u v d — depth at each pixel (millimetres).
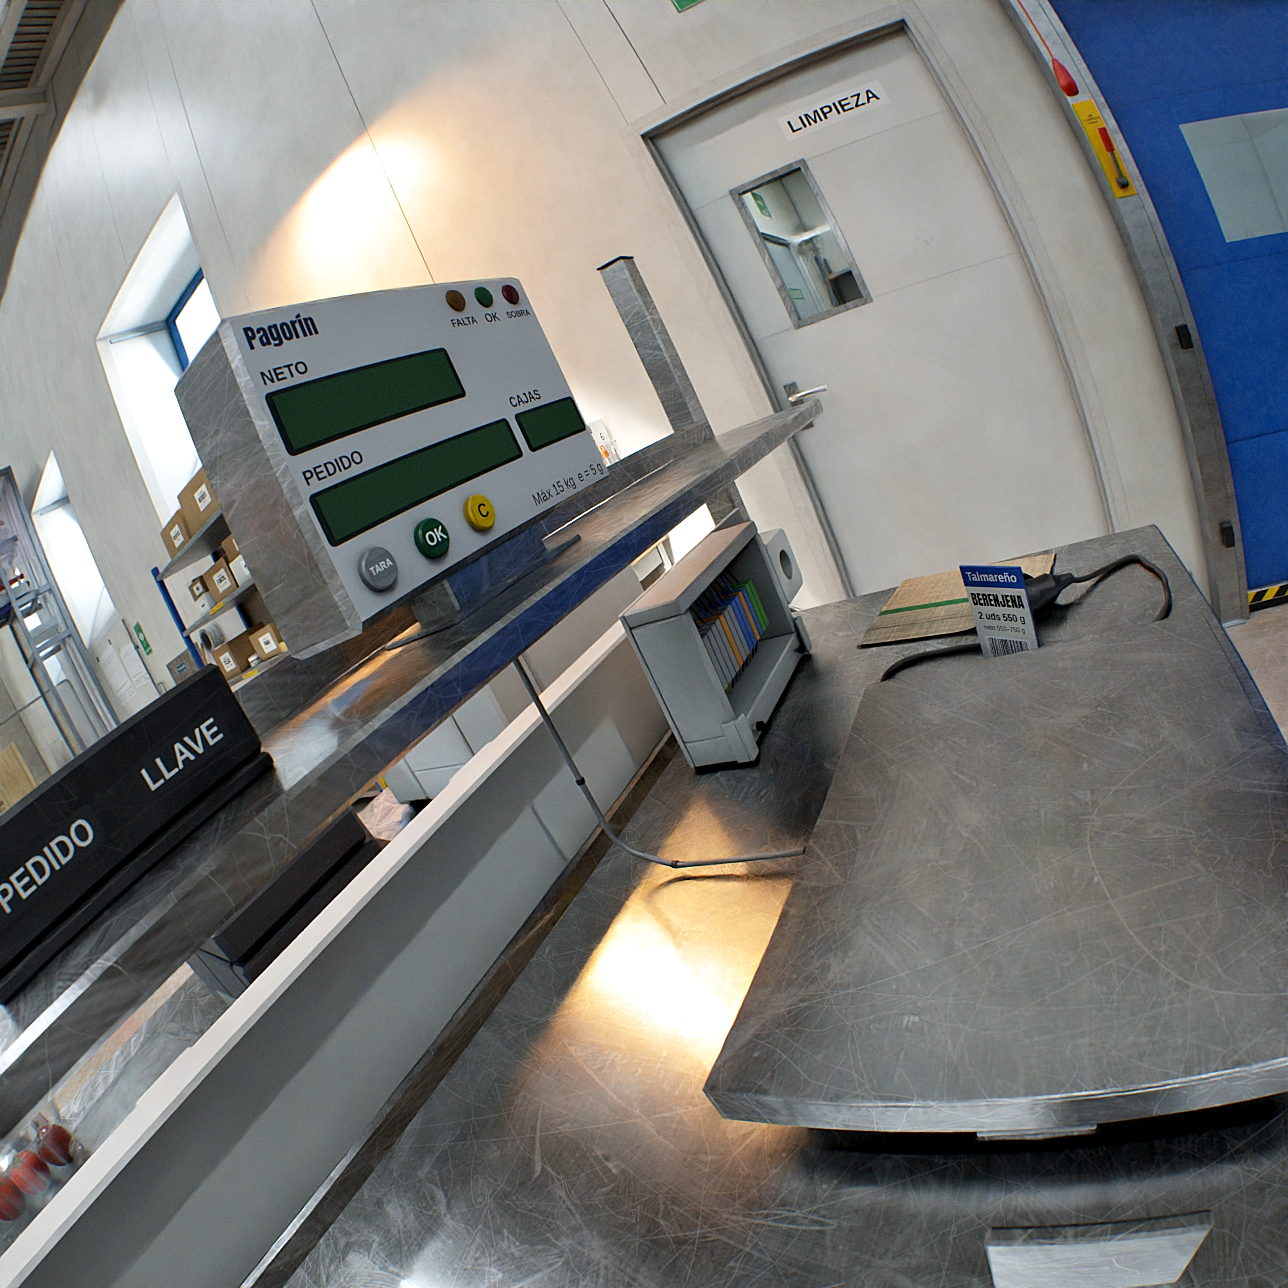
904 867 373
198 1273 252
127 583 4726
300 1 1867
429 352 387
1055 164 1428
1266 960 193
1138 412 1683
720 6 1520
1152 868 275
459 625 376
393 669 345
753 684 785
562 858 658
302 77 2090
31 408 4496
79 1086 1863
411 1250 297
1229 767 296
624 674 801
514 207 2146
